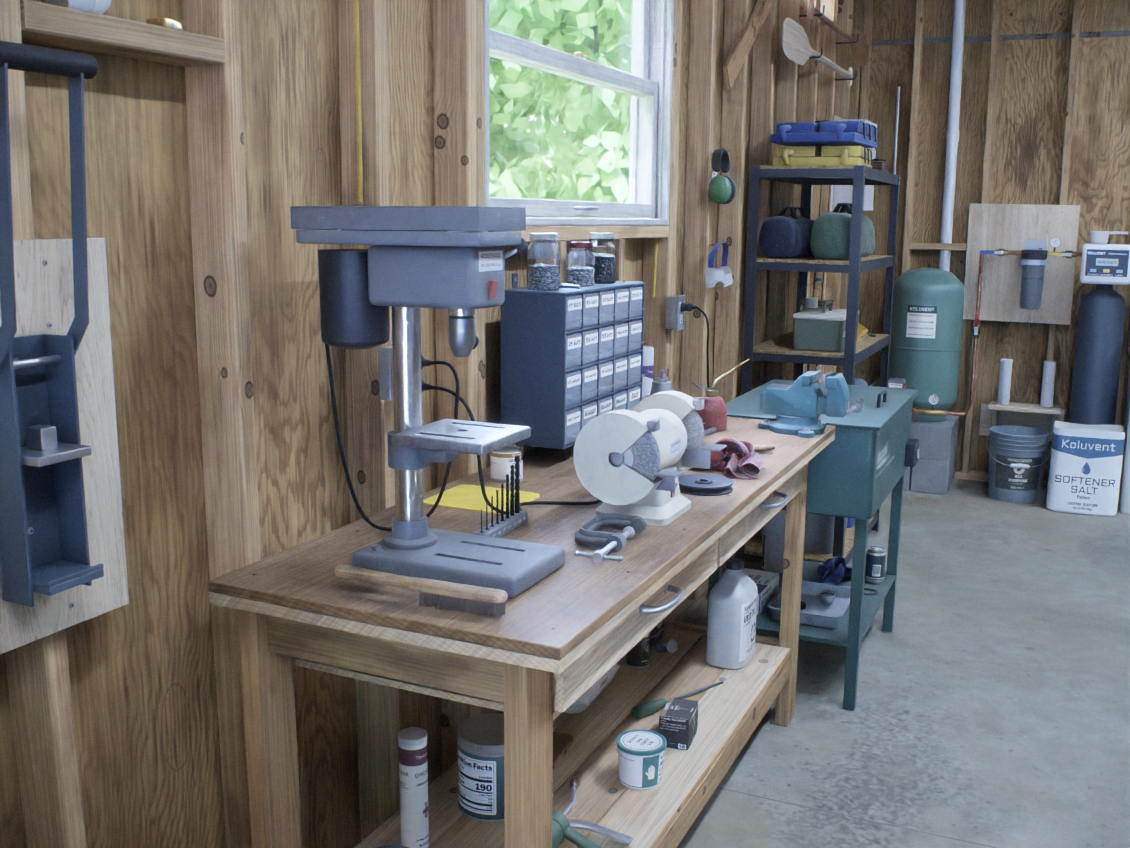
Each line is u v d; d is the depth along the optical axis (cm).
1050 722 323.8
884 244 638.9
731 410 337.2
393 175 228.0
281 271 198.7
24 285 137.1
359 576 167.4
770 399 302.7
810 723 323.5
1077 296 600.0
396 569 175.8
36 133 149.0
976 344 607.5
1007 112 599.4
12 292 126.8
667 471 201.8
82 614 150.1
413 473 181.1
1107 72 575.3
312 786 220.6
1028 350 615.4
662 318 361.4
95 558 151.4
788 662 314.2
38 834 155.1
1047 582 451.7
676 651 313.4
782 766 297.6
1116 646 382.6
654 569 183.0
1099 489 552.3
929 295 583.0
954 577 457.8
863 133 433.6
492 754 220.5
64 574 139.2
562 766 246.5
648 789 236.8
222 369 178.9
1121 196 582.5
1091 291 569.1
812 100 525.3
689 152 389.5
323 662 174.5
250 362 180.1
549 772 165.9
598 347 268.6
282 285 199.3
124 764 173.8
